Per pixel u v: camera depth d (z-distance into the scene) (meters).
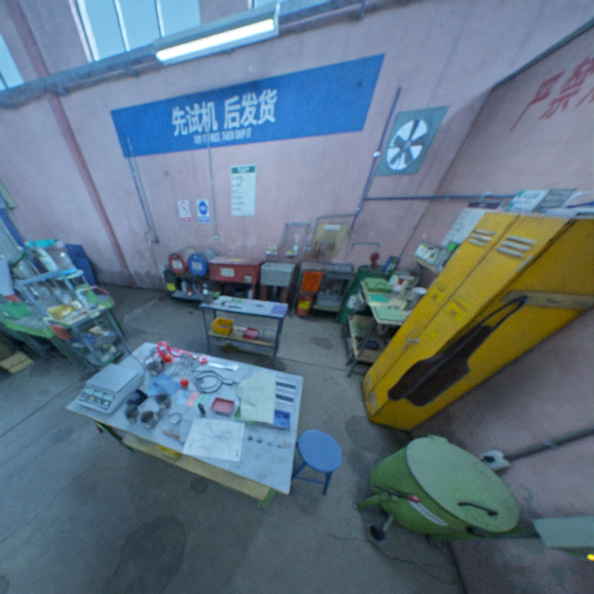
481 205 1.547
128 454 1.646
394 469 1.080
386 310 1.863
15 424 1.899
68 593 1.063
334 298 3.309
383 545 1.182
